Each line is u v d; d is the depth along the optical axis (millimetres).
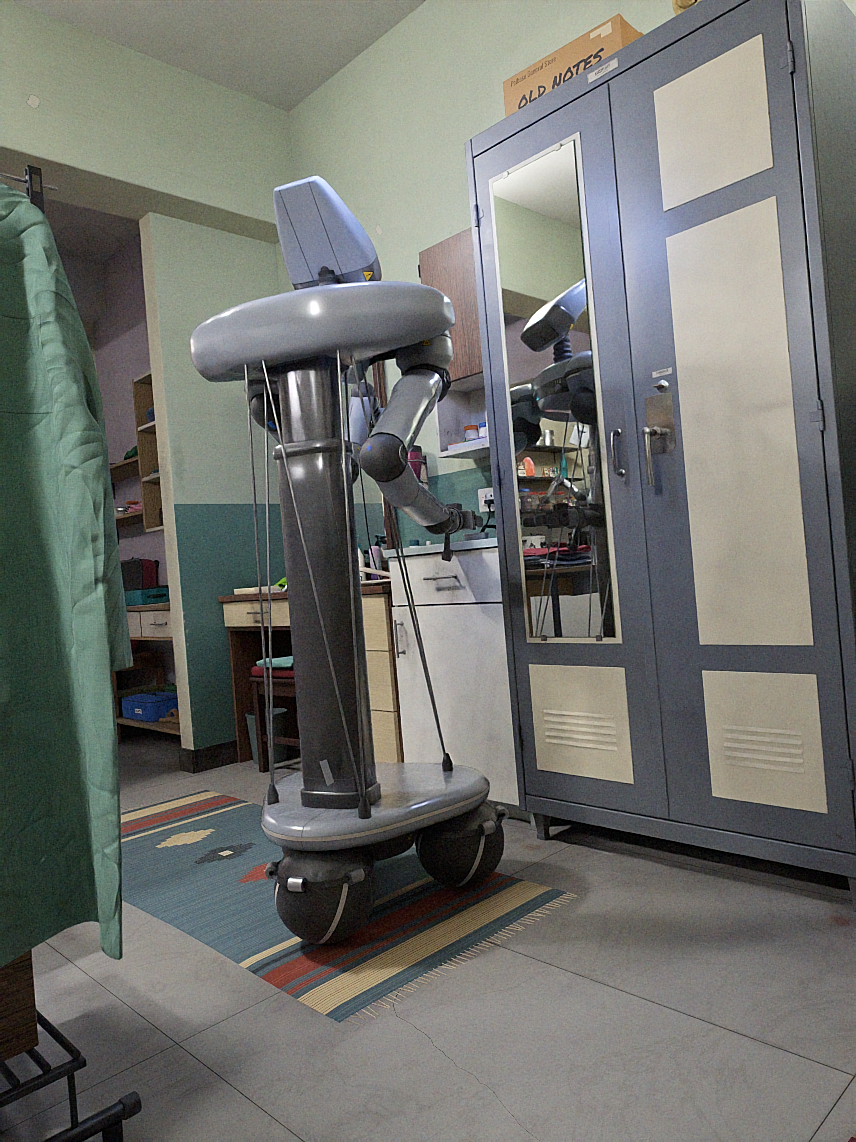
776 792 1747
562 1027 1352
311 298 1691
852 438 1679
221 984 1593
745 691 1783
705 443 1817
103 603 1018
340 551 1776
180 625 3451
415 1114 1166
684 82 1805
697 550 1846
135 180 3197
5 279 1051
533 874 2020
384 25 3203
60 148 2999
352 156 3438
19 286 1064
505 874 2035
